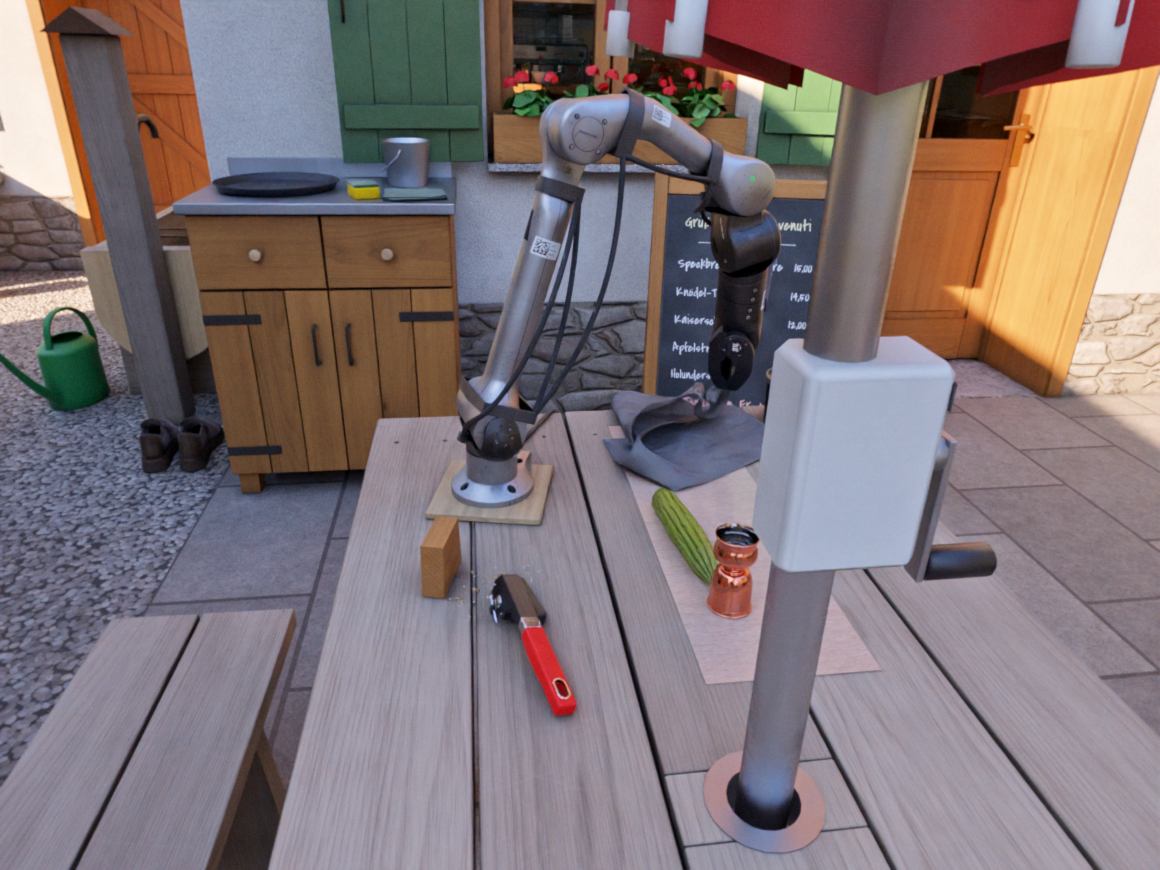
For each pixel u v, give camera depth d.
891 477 0.463
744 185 0.937
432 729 0.669
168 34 4.818
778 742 0.561
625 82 2.614
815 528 0.472
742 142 2.691
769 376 1.242
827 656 0.761
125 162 2.511
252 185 2.328
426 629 0.785
